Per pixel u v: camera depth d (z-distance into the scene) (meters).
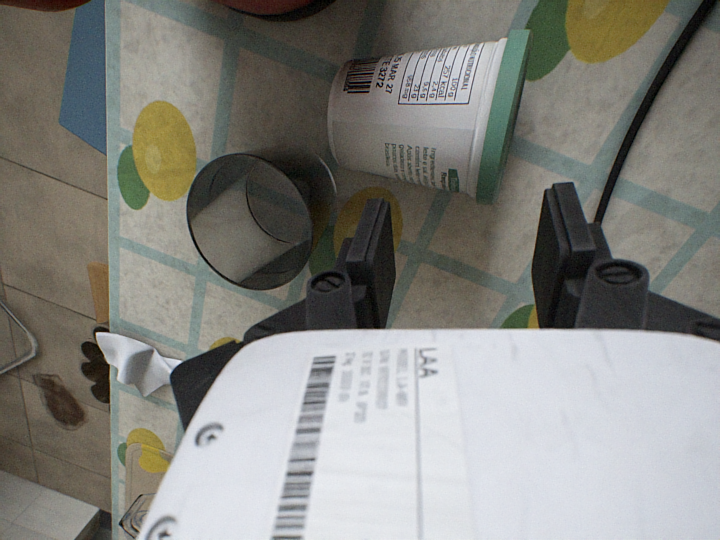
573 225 0.110
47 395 1.647
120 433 0.467
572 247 0.104
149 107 0.276
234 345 0.118
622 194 0.248
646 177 0.242
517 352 0.076
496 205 0.265
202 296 0.347
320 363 0.083
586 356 0.073
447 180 0.215
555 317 0.118
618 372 0.069
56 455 1.860
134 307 0.368
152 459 0.478
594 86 0.225
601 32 0.213
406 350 0.081
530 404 0.066
